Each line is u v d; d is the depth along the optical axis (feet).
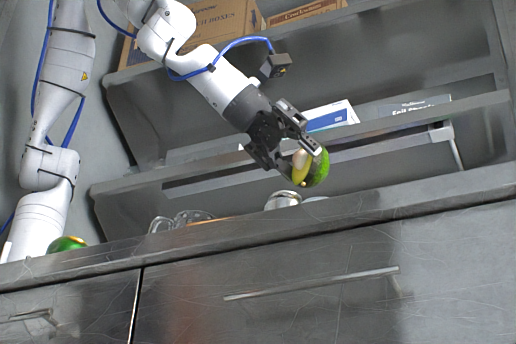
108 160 6.473
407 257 3.335
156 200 6.143
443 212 3.397
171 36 4.384
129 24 6.911
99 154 6.362
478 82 6.155
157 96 6.707
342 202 3.544
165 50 4.394
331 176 5.792
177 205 6.179
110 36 6.932
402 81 6.412
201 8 6.671
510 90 5.887
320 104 6.673
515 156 5.506
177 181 5.864
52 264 4.041
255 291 3.368
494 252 3.190
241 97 4.309
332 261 3.472
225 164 5.601
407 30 5.995
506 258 3.154
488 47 6.081
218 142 6.909
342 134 5.327
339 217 3.503
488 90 6.070
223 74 4.336
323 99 6.624
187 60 4.359
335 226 3.545
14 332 3.972
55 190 4.847
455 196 3.333
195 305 3.625
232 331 3.462
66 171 4.949
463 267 3.205
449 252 3.270
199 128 6.995
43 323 3.931
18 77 5.562
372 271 3.199
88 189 6.107
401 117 5.210
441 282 3.204
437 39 6.047
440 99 5.392
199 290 3.667
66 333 3.833
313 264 3.502
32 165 4.943
